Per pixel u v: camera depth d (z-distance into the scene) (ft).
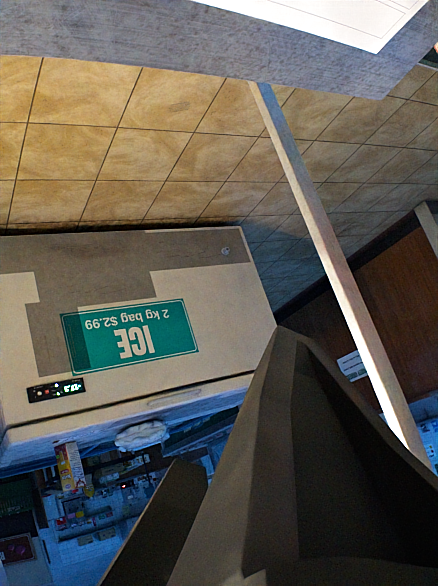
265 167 7.482
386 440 0.277
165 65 1.178
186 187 7.312
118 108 5.403
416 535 0.237
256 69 1.285
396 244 11.815
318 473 0.261
